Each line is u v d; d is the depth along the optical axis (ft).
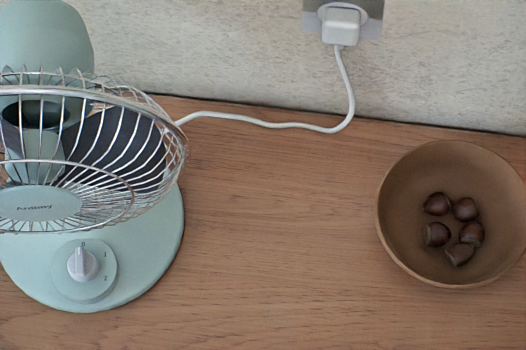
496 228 3.819
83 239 3.719
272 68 3.830
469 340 3.704
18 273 3.735
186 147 3.015
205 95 4.092
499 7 3.284
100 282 3.654
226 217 3.889
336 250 3.840
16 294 3.758
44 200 2.928
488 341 3.702
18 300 3.748
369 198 3.924
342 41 3.439
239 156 3.990
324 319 3.733
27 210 2.982
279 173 3.963
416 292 3.776
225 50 3.752
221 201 3.914
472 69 3.656
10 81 2.949
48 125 3.259
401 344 3.697
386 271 3.808
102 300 3.697
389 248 3.629
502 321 3.733
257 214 3.895
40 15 3.046
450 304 3.758
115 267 3.676
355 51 3.646
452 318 3.737
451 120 4.026
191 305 3.749
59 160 2.753
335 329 3.718
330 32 3.397
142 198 3.059
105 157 3.043
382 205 3.739
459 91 3.811
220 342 3.695
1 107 3.029
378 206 3.696
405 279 3.796
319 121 4.053
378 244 3.850
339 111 4.075
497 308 3.753
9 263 3.752
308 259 3.824
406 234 3.815
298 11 3.457
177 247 3.798
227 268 3.808
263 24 3.559
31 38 2.996
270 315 3.737
